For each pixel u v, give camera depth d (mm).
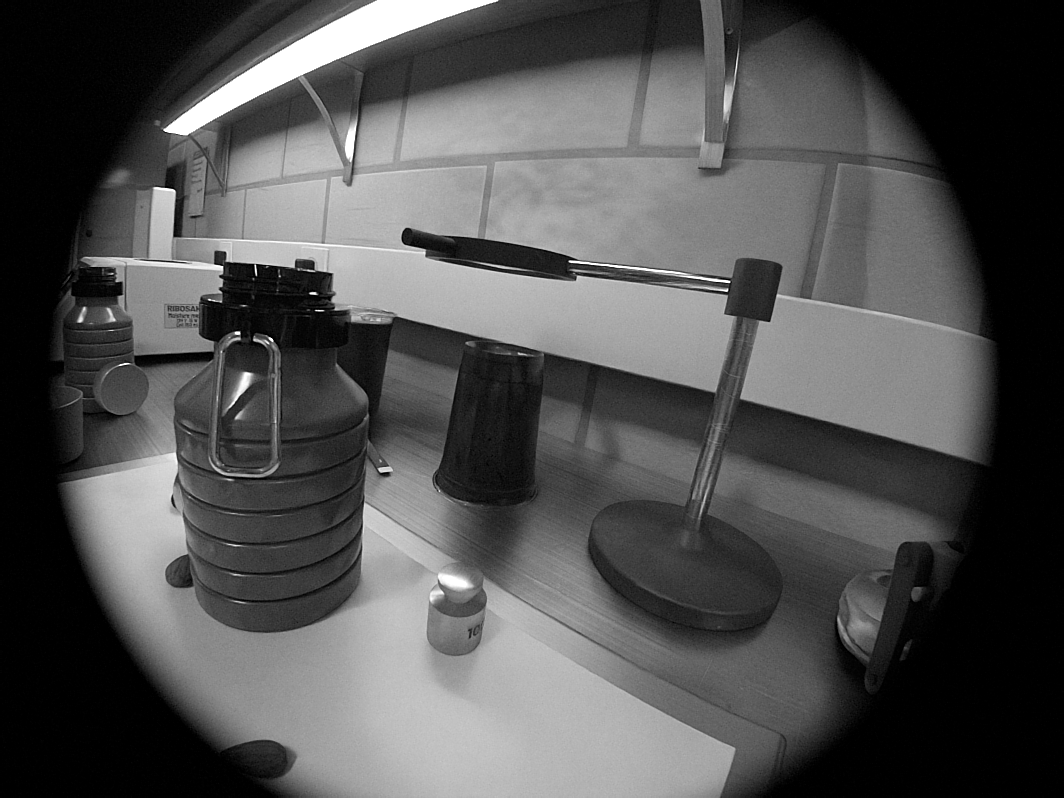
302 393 154
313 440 154
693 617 230
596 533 295
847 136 334
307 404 153
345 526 177
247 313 138
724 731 147
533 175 523
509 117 533
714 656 213
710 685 193
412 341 678
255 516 147
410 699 146
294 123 828
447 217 611
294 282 149
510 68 524
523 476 347
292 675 145
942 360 279
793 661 211
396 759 122
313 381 160
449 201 606
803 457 390
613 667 176
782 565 310
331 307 168
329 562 172
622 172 459
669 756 134
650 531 295
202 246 1048
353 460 175
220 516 145
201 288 617
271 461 138
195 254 1085
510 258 295
